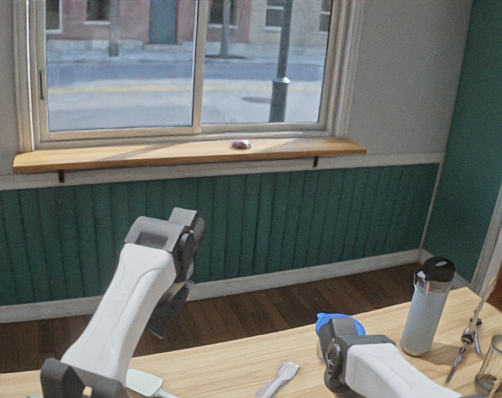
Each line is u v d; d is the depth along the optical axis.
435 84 2.755
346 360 0.570
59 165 1.916
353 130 2.657
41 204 2.137
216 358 1.052
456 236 2.960
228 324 2.506
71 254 2.296
